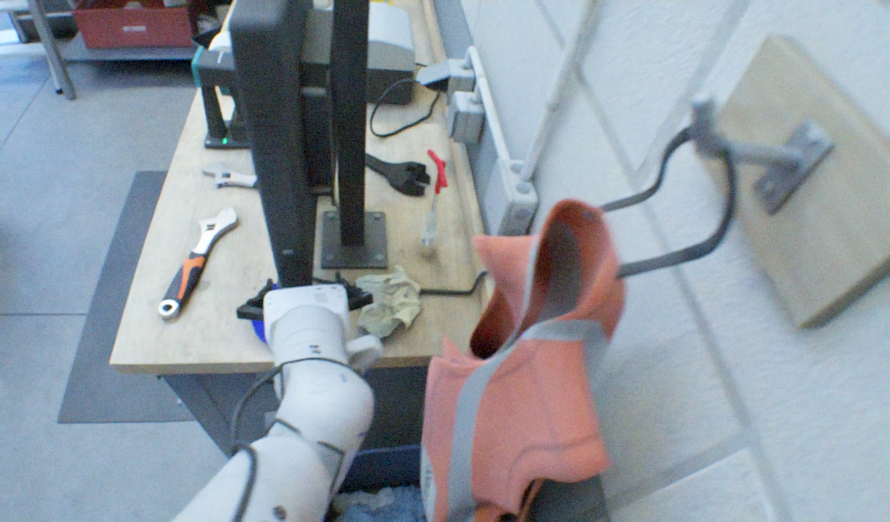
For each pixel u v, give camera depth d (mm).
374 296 820
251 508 235
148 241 848
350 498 1265
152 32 2319
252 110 468
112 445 1431
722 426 315
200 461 1452
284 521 244
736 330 304
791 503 253
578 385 283
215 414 977
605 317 270
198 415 973
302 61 547
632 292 427
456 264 917
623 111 436
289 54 460
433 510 570
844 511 219
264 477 260
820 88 217
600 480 482
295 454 291
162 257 832
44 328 1621
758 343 285
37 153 2122
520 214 642
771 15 264
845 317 226
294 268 678
